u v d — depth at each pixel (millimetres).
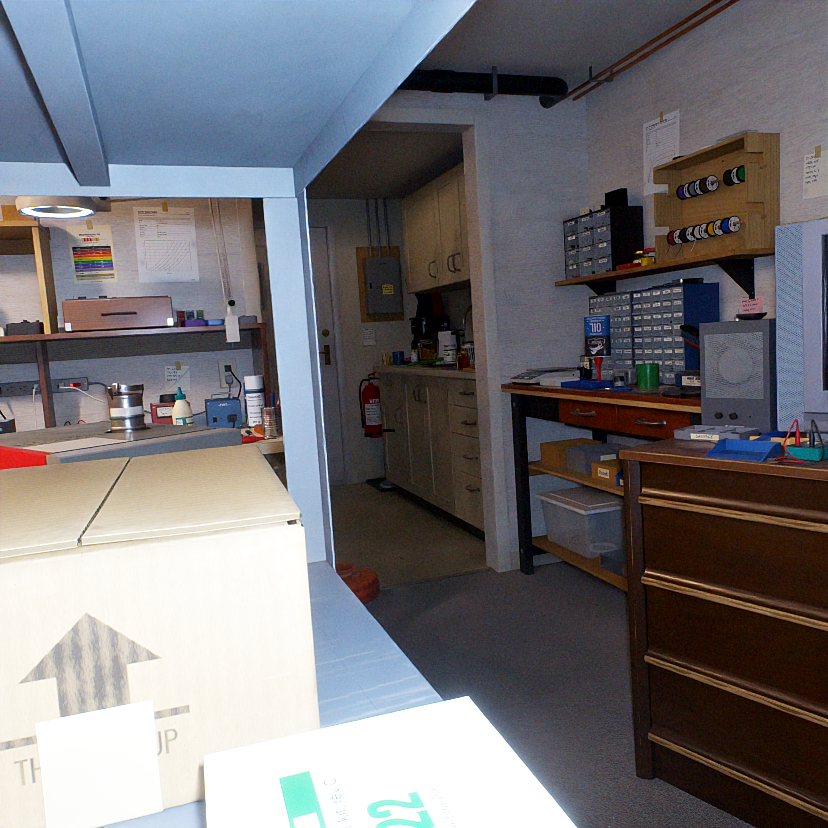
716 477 1576
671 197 2800
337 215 5541
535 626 2752
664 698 1746
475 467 3745
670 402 2238
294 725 365
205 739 353
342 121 518
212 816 271
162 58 420
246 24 383
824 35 2213
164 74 444
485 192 3228
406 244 5152
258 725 360
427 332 5089
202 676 350
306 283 697
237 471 491
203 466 521
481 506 3721
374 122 3062
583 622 2761
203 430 1681
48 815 335
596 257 3122
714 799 1685
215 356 2907
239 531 351
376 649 514
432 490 4383
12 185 619
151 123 536
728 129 2588
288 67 445
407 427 4714
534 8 2488
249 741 359
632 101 3060
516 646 2589
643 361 2930
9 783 330
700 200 2727
